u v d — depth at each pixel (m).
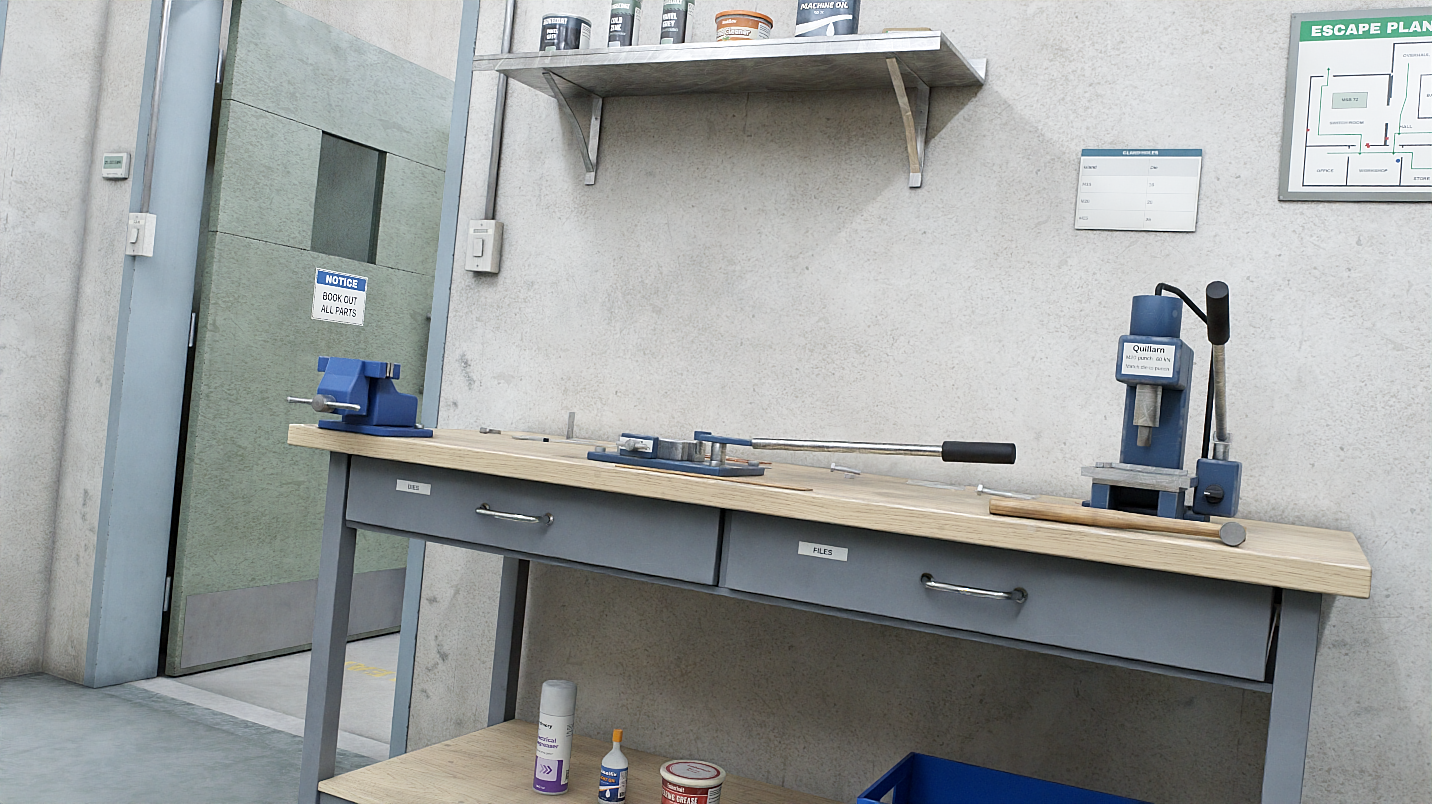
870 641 2.339
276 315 3.790
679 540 1.808
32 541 3.418
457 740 2.440
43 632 3.471
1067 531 1.497
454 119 2.864
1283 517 2.019
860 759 2.336
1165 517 1.680
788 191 2.464
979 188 2.284
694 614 2.515
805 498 1.659
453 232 2.848
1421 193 1.943
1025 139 2.249
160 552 3.521
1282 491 2.022
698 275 2.550
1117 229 2.161
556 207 2.723
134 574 3.448
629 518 1.849
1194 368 2.095
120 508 3.389
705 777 2.077
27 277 3.338
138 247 3.315
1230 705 2.042
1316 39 2.024
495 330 2.784
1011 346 2.242
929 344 2.314
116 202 3.420
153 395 3.456
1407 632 1.927
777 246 2.470
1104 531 1.485
